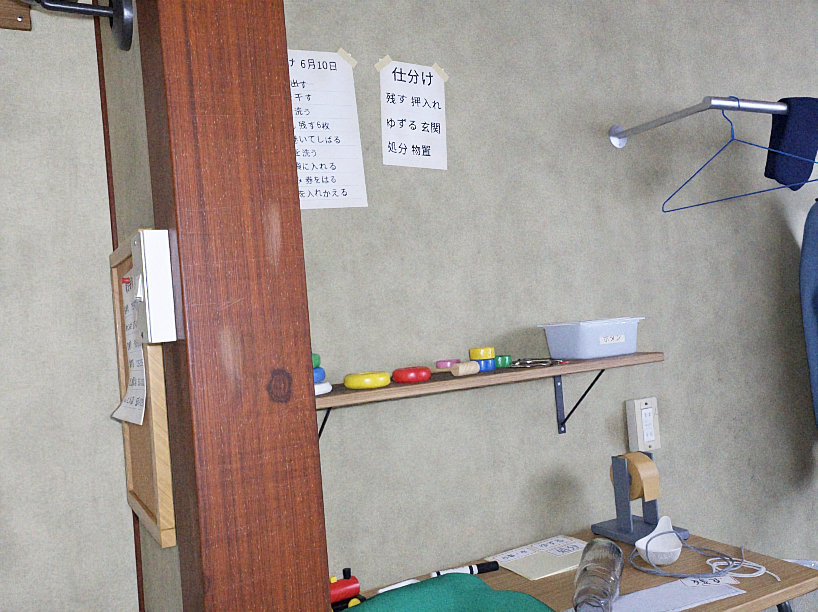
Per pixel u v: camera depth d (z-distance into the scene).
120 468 1.202
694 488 1.814
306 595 0.799
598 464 1.675
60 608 1.152
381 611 1.146
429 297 1.489
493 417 1.547
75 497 1.169
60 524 1.158
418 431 1.462
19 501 1.133
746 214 1.953
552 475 1.612
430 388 1.250
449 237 1.518
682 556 1.406
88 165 1.202
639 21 1.803
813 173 2.093
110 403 1.199
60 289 1.173
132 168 1.027
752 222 1.963
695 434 1.825
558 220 1.656
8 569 1.122
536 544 1.520
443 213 1.514
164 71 0.757
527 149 1.624
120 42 0.959
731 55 1.955
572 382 1.652
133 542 1.206
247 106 0.794
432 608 1.168
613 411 1.704
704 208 1.880
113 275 1.143
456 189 1.532
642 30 1.806
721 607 1.169
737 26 1.971
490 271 1.562
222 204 0.776
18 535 1.130
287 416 0.798
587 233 1.694
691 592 1.228
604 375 1.697
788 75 2.061
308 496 0.805
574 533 1.633
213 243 0.770
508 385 1.569
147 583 1.158
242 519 0.770
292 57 1.375
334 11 1.421
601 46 1.741
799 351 2.027
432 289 1.493
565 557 1.435
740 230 1.939
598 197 1.715
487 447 1.537
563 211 1.664
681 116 1.580
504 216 1.586
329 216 1.395
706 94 1.903
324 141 1.397
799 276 1.983
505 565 1.415
